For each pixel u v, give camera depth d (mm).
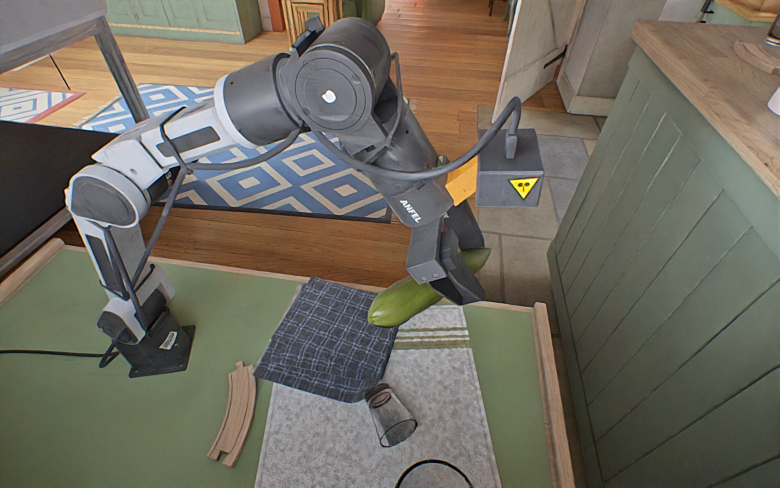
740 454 522
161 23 3470
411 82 2931
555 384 617
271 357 633
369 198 1892
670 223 738
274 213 1801
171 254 1609
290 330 660
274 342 654
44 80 2853
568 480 521
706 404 592
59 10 1321
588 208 1137
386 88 304
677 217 719
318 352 632
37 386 621
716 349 586
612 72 2395
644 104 890
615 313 903
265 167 2070
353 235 1708
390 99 304
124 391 617
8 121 1911
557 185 2003
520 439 574
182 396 613
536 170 269
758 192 539
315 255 1618
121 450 555
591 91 2491
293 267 1568
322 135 291
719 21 1924
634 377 794
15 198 1479
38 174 1594
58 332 692
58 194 1501
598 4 2317
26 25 1234
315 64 241
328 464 542
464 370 648
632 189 896
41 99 2615
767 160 510
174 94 2704
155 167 336
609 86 2454
